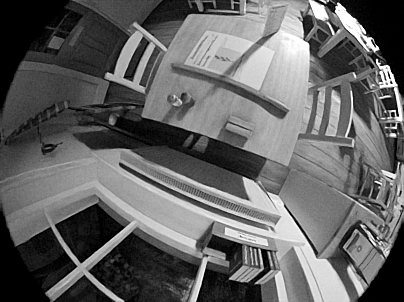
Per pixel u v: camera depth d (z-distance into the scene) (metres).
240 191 0.720
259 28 0.357
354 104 0.738
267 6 0.723
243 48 0.398
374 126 0.614
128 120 1.412
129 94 1.359
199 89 0.475
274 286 0.315
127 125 1.426
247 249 0.375
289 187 1.020
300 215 0.702
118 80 0.469
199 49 0.435
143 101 1.340
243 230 0.473
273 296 0.269
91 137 0.966
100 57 0.993
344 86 0.254
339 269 0.206
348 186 0.934
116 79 0.455
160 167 0.650
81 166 0.488
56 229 0.203
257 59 0.396
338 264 0.247
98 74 1.140
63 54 0.415
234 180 0.895
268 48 0.377
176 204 0.519
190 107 0.494
